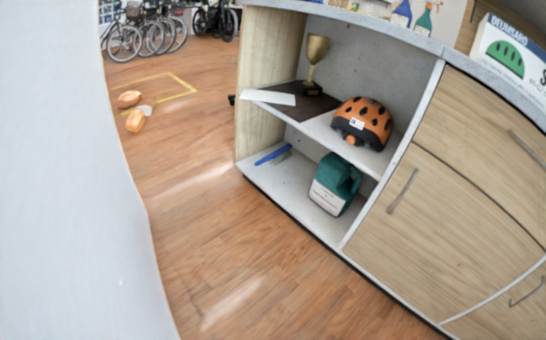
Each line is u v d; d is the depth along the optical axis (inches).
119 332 8.49
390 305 29.24
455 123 14.84
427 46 13.06
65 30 7.85
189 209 38.79
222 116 65.44
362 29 28.81
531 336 8.40
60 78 8.39
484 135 13.12
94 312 7.03
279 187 40.82
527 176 10.59
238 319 25.85
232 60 115.03
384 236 25.10
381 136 24.38
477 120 13.20
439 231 19.27
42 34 5.12
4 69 2.74
